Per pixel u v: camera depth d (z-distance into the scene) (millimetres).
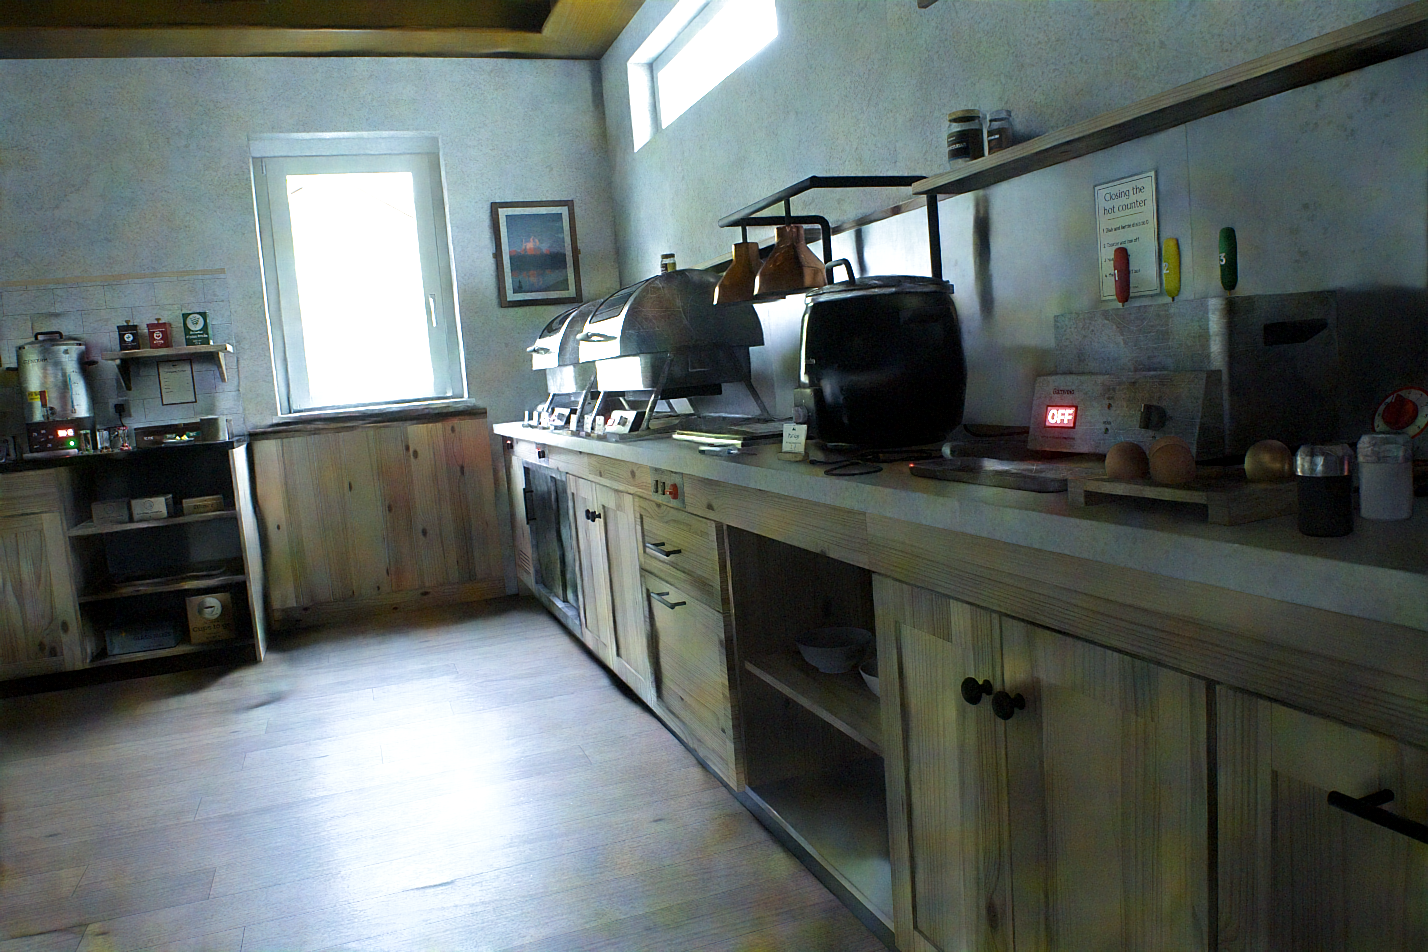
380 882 2119
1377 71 1334
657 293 2923
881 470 1545
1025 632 1162
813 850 1879
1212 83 1443
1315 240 1459
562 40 4608
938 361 1866
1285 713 832
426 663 3838
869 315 1852
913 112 2438
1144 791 1014
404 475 4753
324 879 2148
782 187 3176
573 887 2040
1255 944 884
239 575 4009
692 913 1904
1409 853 743
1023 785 1197
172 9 4032
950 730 1355
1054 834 1163
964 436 2034
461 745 2918
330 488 4641
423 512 4793
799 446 1821
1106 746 1062
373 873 2162
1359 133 1371
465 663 3795
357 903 2035
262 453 4529
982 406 2298
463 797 2540
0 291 4126
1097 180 1869
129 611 4383
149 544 4394
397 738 3018
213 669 3986
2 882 2216
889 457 1746
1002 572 1191
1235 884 901
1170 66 1686
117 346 4298
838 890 1903
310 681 3710
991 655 1232
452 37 4429
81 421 4005
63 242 4204
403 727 3115
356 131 4585
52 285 4193
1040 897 1188
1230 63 1572
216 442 3889
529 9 4532
